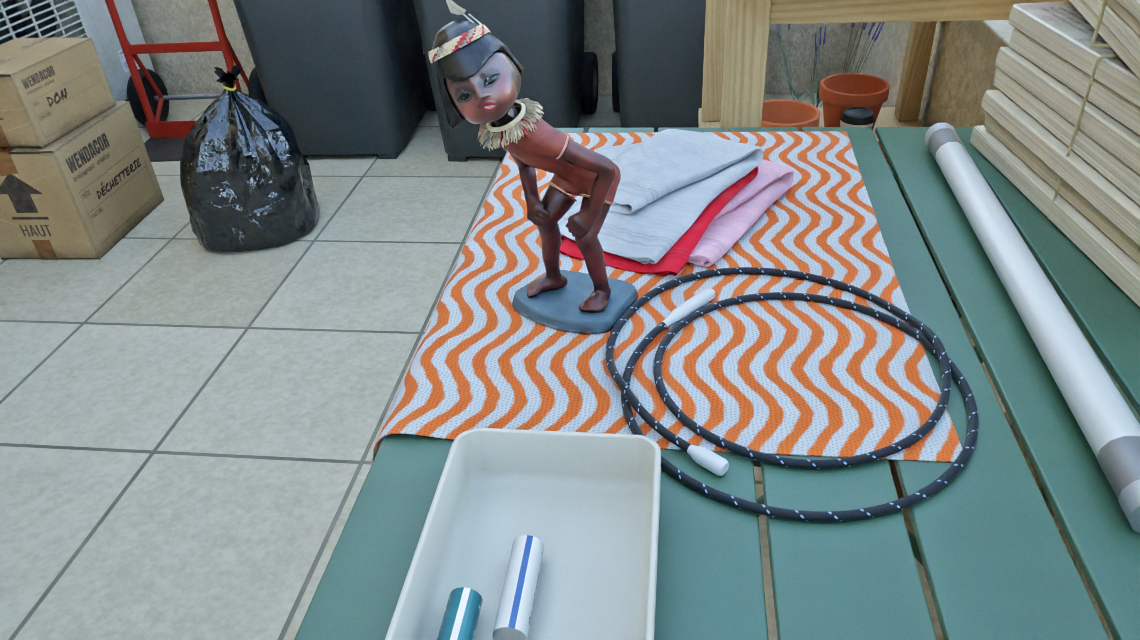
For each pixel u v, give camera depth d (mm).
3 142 2008
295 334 1828
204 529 1370
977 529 385
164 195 2467
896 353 495
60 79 2047
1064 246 588
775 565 373
